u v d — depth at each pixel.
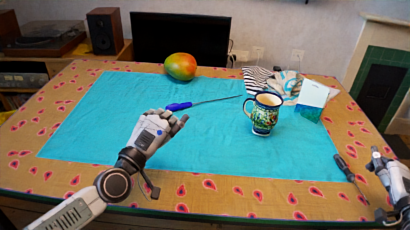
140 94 0.960
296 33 1.638
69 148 0.698
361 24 1.560
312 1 1.504
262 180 0.636
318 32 1.622
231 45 1.720
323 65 1.765
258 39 1.682
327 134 0.803
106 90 0.975
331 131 0.819
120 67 1.156
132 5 1.588
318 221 0.541
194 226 1.336
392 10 1.479
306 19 1.576
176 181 0.622
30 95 1.631
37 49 1.346
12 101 1.642
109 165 0.655
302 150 0.735
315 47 1.688
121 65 1.174
